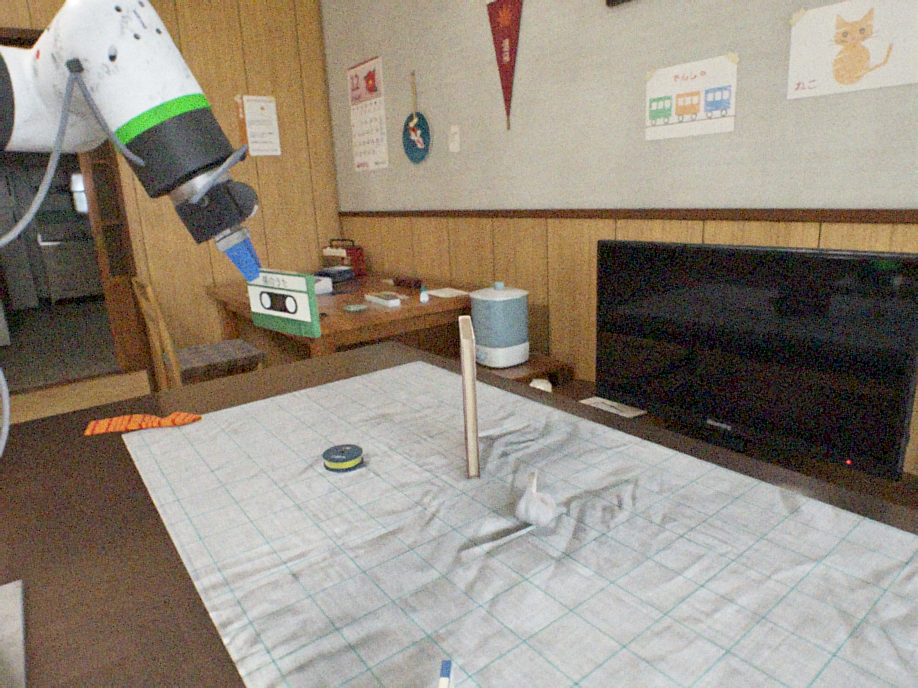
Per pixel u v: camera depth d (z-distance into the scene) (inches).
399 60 108.01
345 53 123.58
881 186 51.25
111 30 20.24
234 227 24.27
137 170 22.25
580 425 44.94
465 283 104.64
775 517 31.24
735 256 52.22
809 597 25.04
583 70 75.16
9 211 273.66
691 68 63.40
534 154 85.06
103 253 158.55
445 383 56.51
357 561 29.49
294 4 125.18
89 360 183.34
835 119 53.16
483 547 30.15
